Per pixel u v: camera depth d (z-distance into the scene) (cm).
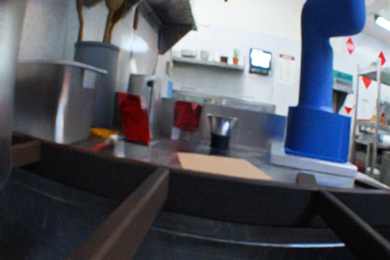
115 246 10.1
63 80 31.8
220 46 390.2
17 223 27.4
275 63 383.3
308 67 46.8
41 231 26.9
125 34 103.2
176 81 399.7
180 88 399.8
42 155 24.6
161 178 20.0
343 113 375.4
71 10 59.5
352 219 14.4
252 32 384.0
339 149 42.8
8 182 27.2
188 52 367.3
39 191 26.6
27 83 31.7
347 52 368.1
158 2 125.2
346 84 334.2
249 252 24.4
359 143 374.6
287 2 374.7
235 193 22.8
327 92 45.6
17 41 11.2
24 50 42.8
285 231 24.0
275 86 385.4
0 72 9.2
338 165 40.3
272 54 382.9
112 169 23.8
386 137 324.8
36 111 32.2
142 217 14.5
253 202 22.7
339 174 40.2
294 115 47.6
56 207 26.3
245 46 386.4
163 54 164.7
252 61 379.2
